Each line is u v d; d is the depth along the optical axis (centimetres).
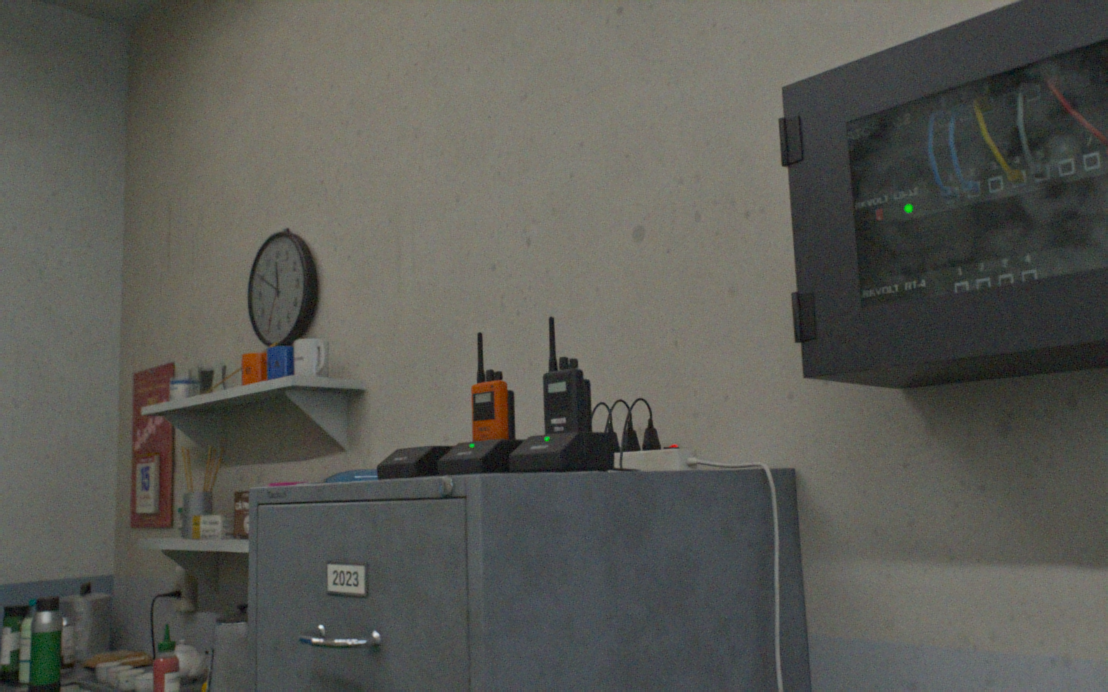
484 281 189.8
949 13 127.0
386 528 102.8
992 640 117.1
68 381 305.7
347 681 105.7
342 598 107.6
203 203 282.9
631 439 149.7
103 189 321.6
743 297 146.5
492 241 189.1
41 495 295.7
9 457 290.5
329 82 237.5
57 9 317.9
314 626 111.2
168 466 283.3
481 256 191.1
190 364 280.7
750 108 148.2
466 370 191.7
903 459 126.7
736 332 146.9
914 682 123.4
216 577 257.9
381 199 217.5
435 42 207.5
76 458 304.6
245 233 262.7
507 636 92.9
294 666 113.6
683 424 152.6
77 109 318.6
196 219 285.4
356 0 231.6
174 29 307.8
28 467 294.0
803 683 131.8
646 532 110.6
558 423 115.8
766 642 126.2
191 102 294.3
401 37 216.8
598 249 168.7
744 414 144.7
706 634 116.7
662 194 159.3
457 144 199.3
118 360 318.2
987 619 117.7
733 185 149.4
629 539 108.2
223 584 256.2
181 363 285.1
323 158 236.7
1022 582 115.2
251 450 251.0
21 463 292.7
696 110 155.7
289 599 115.5
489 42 194.5
